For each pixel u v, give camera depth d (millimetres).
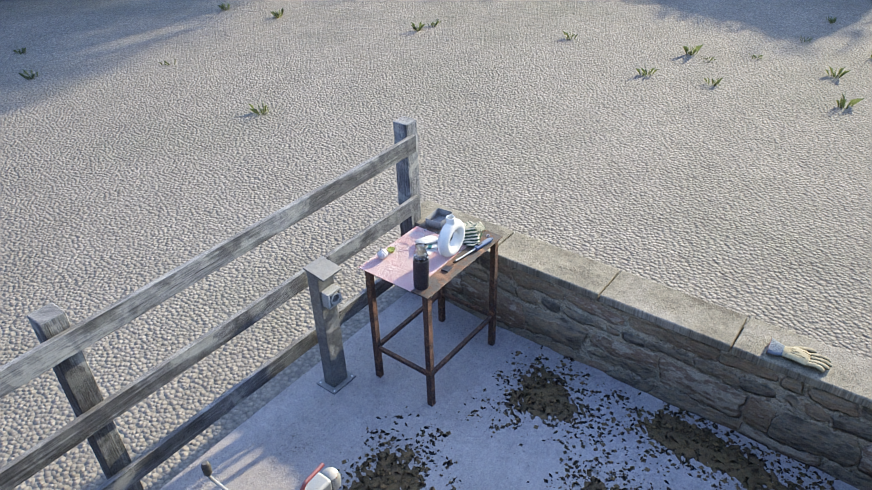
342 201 5023
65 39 8618
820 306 3870
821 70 6908
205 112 6504
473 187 5135
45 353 2238
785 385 2850
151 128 6232
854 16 8378
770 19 8384
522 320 3673
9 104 6835
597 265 3413
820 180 5058
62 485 3024
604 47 7708
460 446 3123
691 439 3099
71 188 5322
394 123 3474
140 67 7640
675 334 3089
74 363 2367
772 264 4215
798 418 2903
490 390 3405
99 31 8865
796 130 5774
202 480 3013
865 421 2715
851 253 4284
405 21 8805
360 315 3932
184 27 8894
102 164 5653
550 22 8569
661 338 3154
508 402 3330
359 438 3180
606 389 3386
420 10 9212
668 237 4497
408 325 3834
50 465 3117
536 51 7668
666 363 3208
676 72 6989
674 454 3049
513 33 8242
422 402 3353
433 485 2954
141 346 3770
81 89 7122
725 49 7525
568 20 8615
